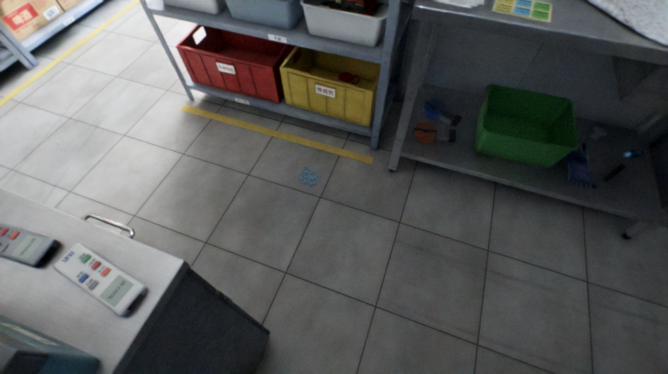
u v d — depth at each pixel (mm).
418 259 1369
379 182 1587
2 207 553
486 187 1563
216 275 1342
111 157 1696
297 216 1489
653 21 829
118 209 1522
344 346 1189
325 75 1832
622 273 1325
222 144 1736
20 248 492
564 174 1383
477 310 1253
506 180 1371
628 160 1419
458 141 1492
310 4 1286
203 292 584
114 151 1718
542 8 871
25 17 2063
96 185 1599
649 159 1421
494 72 1588
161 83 2018
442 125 1549
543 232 1430
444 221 1466
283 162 1663
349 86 1451
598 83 1456
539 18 848
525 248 1390
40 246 494
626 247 1386
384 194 1549
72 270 473
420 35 989
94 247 510
